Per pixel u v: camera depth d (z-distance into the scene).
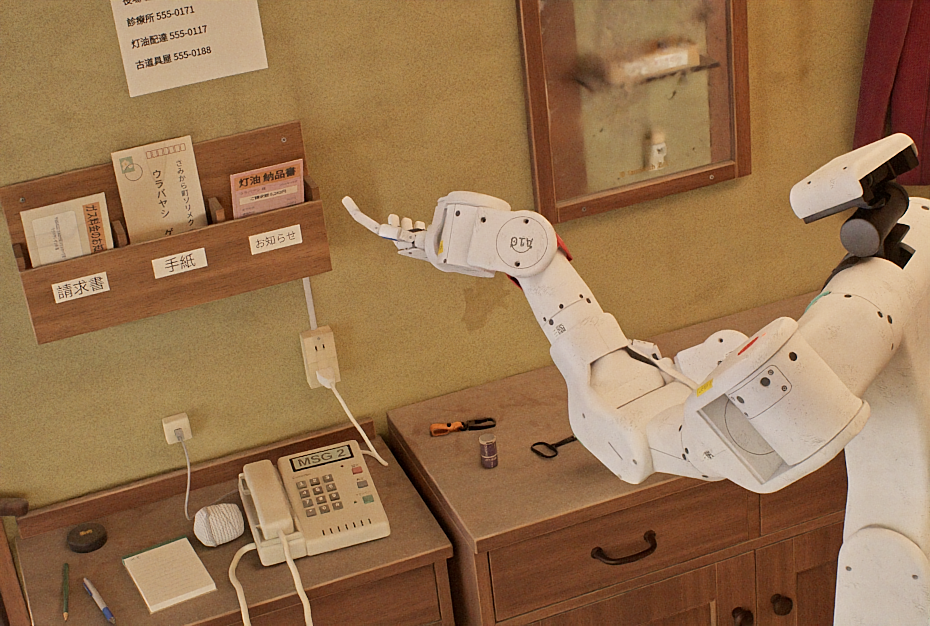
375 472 2.595
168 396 2.552
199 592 2.343
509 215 1.970
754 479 1.701
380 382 2.681
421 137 2.530
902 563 1.832
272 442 2.653
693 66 2.639
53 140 2.325
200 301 2.429
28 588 2.407
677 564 2.505
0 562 2.549
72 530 2.505
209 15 2.330
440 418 2.647
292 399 2.634
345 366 2.645
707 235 2.798
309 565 2.384
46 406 2.485
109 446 2.550
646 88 2.624
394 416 2.669
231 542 2.460
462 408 2.669
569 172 2.635
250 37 2.364
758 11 2.656
